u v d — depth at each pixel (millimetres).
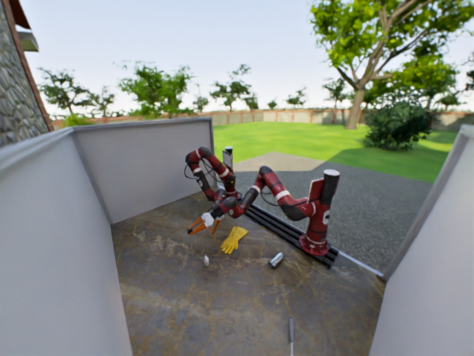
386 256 2010
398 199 3284
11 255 246
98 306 520
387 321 600
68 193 652
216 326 741
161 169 1656
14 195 308
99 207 1256
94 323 441
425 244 577
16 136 615
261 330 720
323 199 955
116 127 1296
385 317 643
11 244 255
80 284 458
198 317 778
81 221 692
